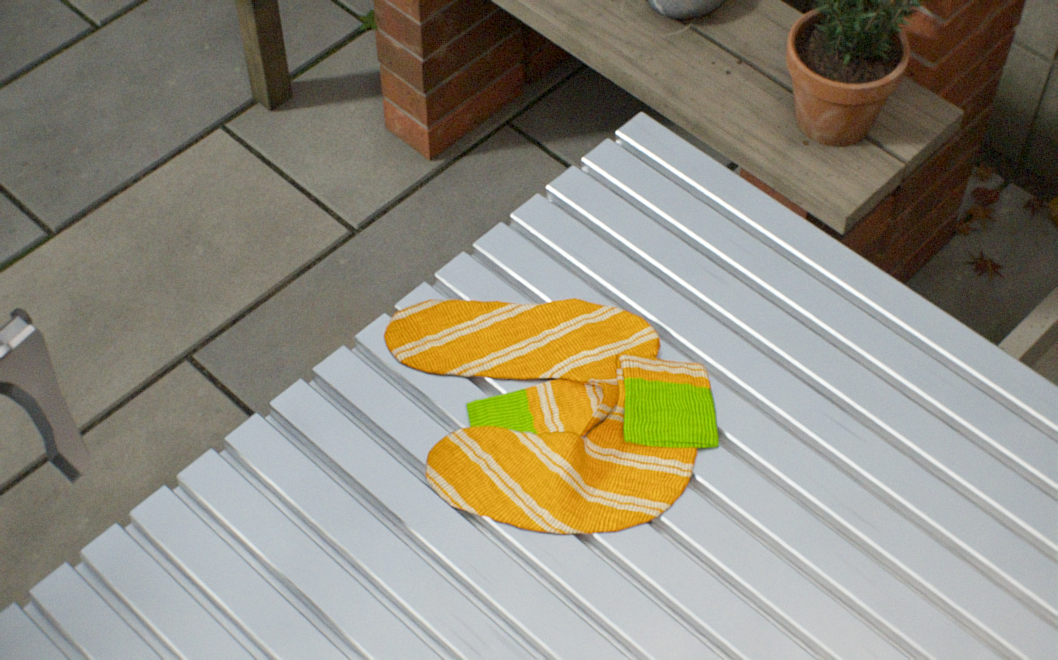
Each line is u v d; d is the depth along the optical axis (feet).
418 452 3.533
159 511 3.440
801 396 3.626
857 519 3.432
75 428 3.025
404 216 7.520
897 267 7.089
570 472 3.429
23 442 6.752
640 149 4.096
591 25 6.278
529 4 6.352
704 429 3.544
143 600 3.311
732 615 3.294
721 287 3.817
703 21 6.294
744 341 3.720
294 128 7.872
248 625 3.278
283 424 3.612
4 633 3.265
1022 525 3.429
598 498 3.449
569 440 3.442
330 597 3.317
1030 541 3.440
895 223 6.684
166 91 8.021
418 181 7.665
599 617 3.301
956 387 3.642
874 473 3.503
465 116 7.741
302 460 3.519
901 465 3.515
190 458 6.703
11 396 3.056
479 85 7.690
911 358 3.692
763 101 6.027
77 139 7.820
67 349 7.047
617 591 3.327
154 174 7.680
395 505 3.451
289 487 3.477
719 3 6.251
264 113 7.934
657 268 3.867
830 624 3.282
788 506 3.451
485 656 3.237
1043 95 7.364
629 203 4.031
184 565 3.361
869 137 5.923
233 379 6.948
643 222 3.941
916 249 7.152
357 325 7.129
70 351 7.041
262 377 6.955
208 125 7.879
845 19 5.420
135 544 3.391
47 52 8.191
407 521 3.427
